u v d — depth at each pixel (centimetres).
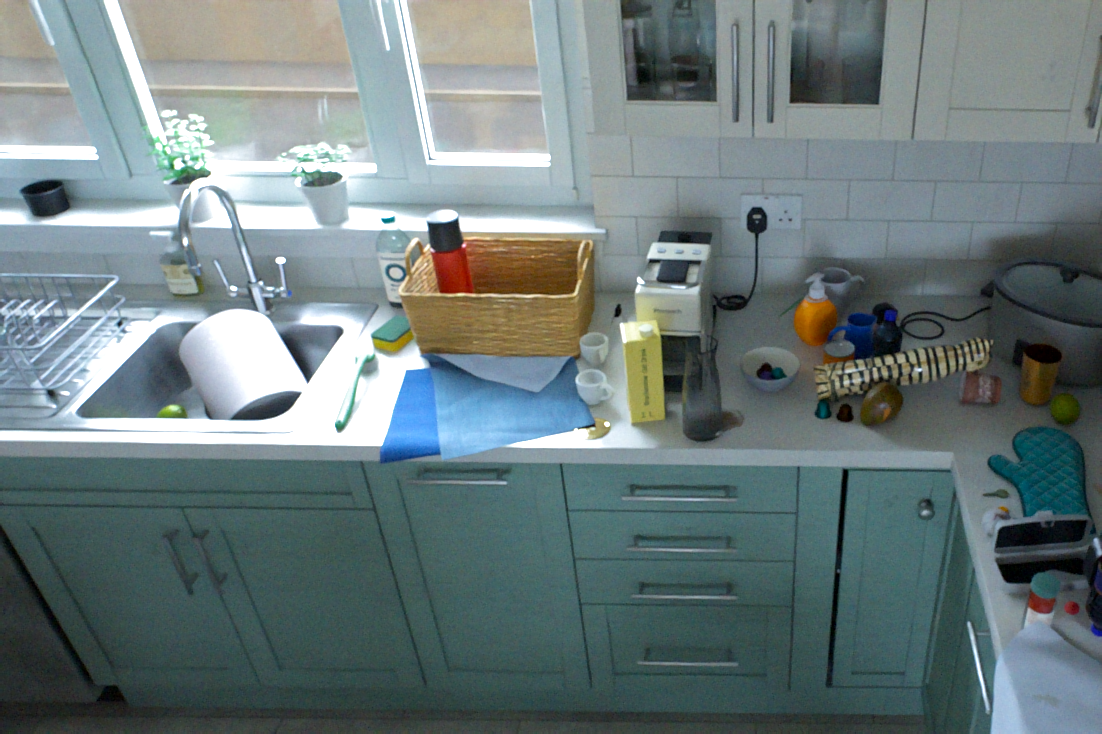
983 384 196.3
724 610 215.2
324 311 226.0
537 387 201.5
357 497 196.1
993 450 187.6
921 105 175.4
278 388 198.1
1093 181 220.1
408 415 193.2
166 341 221.7
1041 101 175.7
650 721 241.9
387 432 188.4
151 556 206.8
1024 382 197.6
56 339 210.9
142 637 221.5
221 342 201.8
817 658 224.5
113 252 229.9
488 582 211.3
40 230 224.6
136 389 212.1
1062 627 151.2
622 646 223.3
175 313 224.2
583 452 186.9
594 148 215.7
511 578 210.6
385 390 200.7
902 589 212.5
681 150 215.9
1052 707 138.9
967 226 226.6
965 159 217.1
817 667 226.3
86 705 243.0
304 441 186.4
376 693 239.6
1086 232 227.4
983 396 196.7
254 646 222.1
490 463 191.1
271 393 196.7
